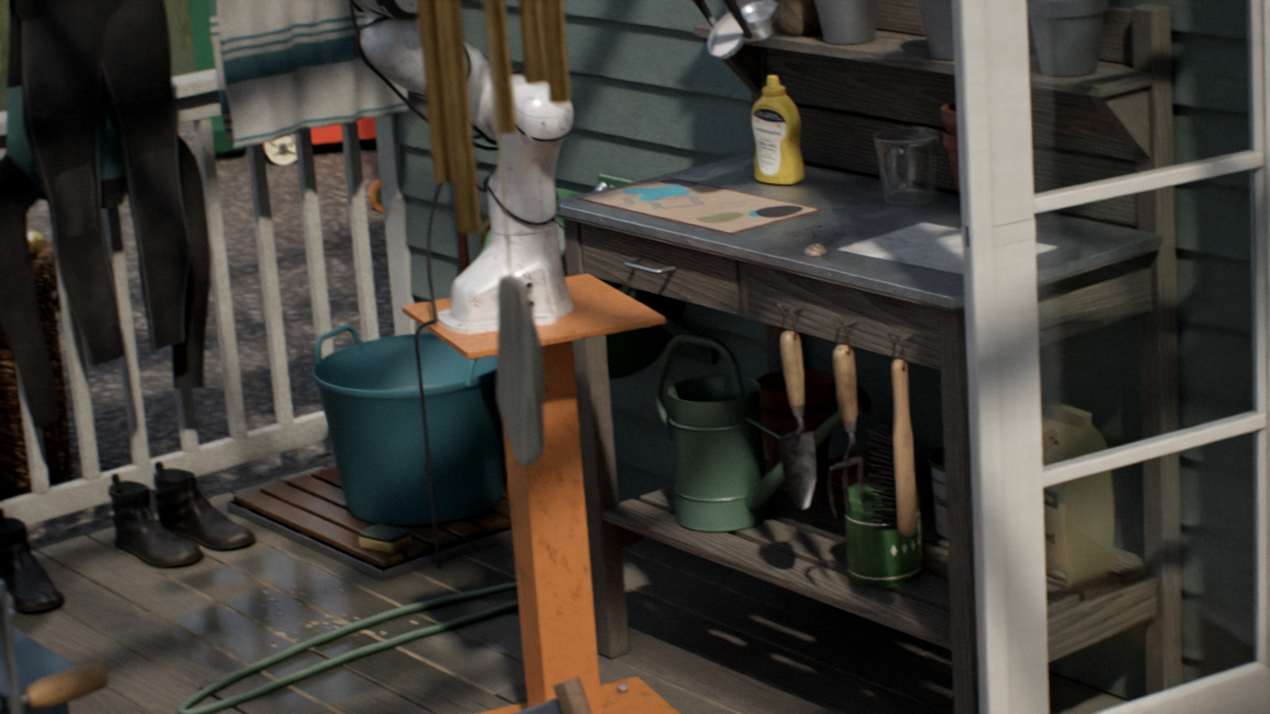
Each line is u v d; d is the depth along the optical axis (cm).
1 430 632.8
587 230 495.5
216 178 606.5
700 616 539.1
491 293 449.6
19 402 634.0
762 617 534.8
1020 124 393.7
